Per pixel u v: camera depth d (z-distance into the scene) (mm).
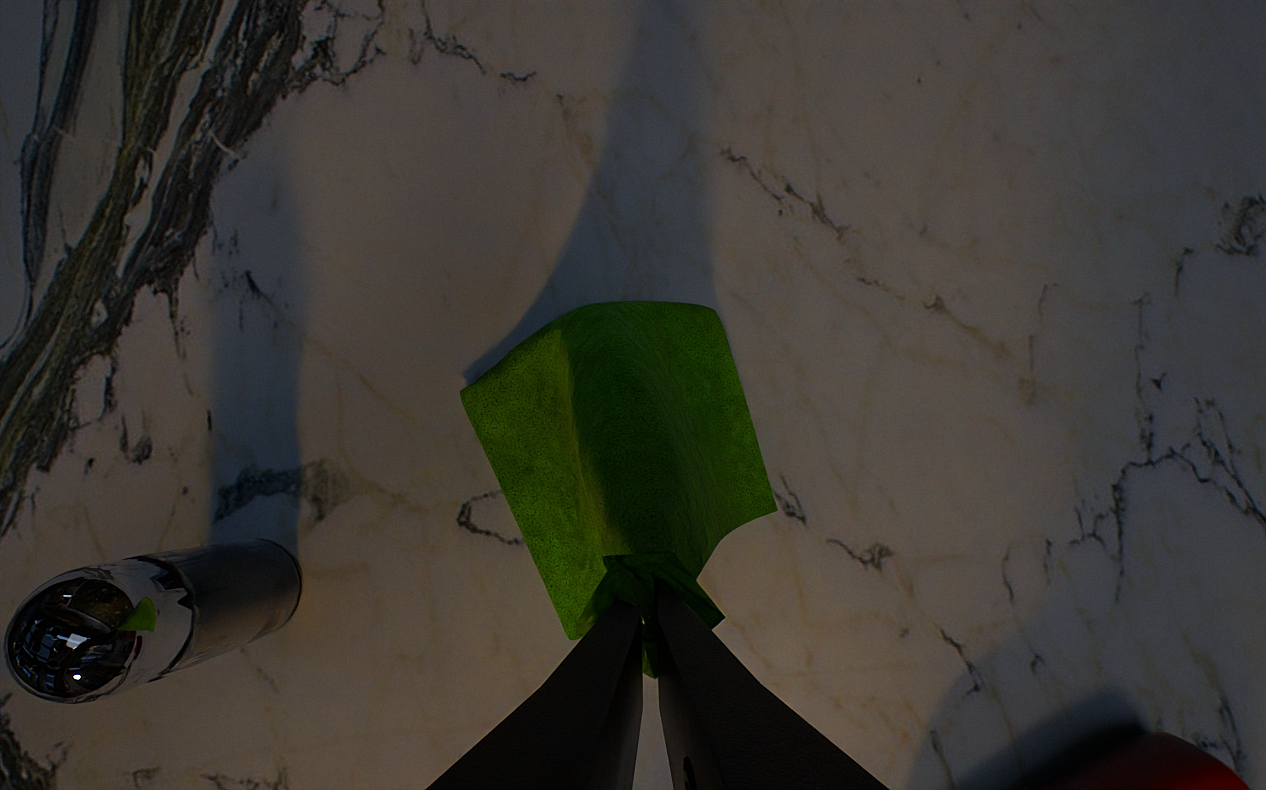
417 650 268
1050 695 266
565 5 300
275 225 289
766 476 273
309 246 287
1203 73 296
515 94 295
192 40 298
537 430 272
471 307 284
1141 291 285
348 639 269
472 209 289
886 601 270
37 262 287
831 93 295
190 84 296
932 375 281
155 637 188
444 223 289
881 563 272
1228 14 299
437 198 290
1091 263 286
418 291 285
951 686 266
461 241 288
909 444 277
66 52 298
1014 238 288
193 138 293
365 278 286
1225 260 286
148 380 281
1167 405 279
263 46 298
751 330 283
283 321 284
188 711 265
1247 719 265
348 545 273
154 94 296
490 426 274
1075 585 271
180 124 294
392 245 287
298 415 279
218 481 276
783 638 268
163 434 278
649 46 298
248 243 288
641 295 285
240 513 274
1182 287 285
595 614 115
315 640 269
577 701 82
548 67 297
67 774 263
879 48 298
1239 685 266
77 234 288
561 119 294
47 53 298
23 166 292
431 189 290
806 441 278
